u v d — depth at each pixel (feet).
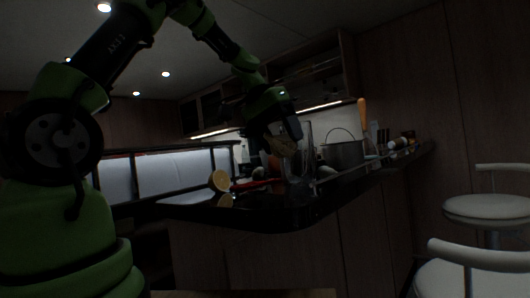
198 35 1.374
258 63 1.617
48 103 0.663
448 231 5.463
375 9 5.259
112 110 8.791
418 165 5.756
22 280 0.585
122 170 3.471
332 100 6.102
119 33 0.909
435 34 5.317
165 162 3.989
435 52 5.349
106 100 0.838
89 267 0.649
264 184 2.250
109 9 4.014
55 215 0.628
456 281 1.739
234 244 1.758
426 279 1.876
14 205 0.600
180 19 1.266
